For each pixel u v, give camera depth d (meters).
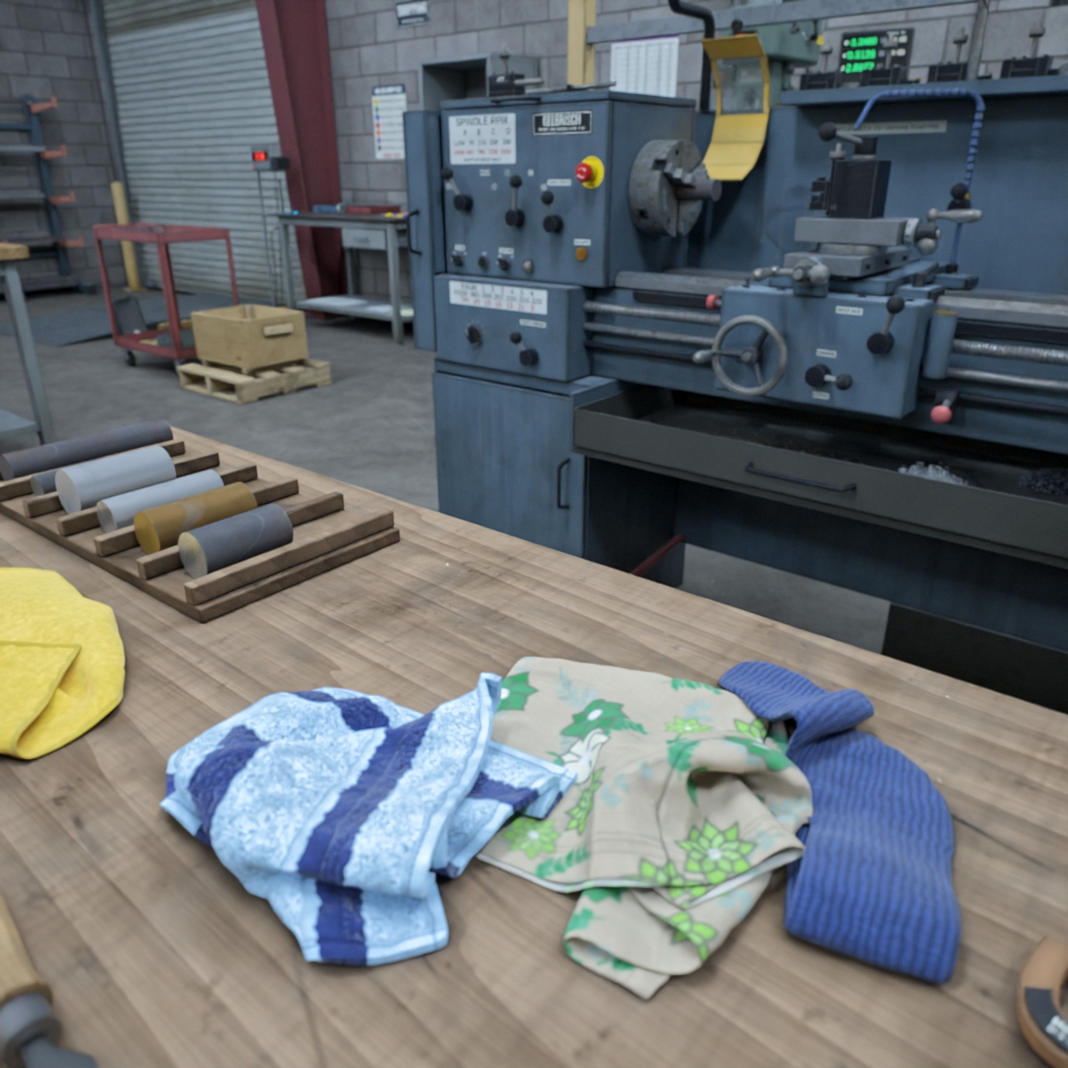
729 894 0.364
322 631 0.597
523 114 1.890
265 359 4.796
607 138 1.780
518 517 2.201
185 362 5.205
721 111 2.059
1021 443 1.508
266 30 6.465
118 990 0.336
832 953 0.351
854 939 0.342
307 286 7.325
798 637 0.586
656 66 5.120
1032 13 3.927
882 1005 0.329
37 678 0.517
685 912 0.354
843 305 1.492
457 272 2.152
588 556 2.118
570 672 0.523
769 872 0.380
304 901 0.357
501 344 2.066
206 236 5.075
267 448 3.942
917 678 0.538
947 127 1.787
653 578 2.415
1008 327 1.456
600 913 0.355
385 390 4.962
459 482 2.302
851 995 0.333
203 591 0.608
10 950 0.328
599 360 2.021
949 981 0.338
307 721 0.448
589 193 1.845
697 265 2.233
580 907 0.359
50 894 0.381
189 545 0.636
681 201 1.904
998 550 1.424
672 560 2.480
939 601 2.017
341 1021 0.324
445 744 0.441
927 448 1.880
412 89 6.348
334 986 0.338
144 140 8.614
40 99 8.591
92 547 0.702
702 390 1.873
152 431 0.924
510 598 0.641
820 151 1.958
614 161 1.814
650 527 2.329
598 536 2.132
